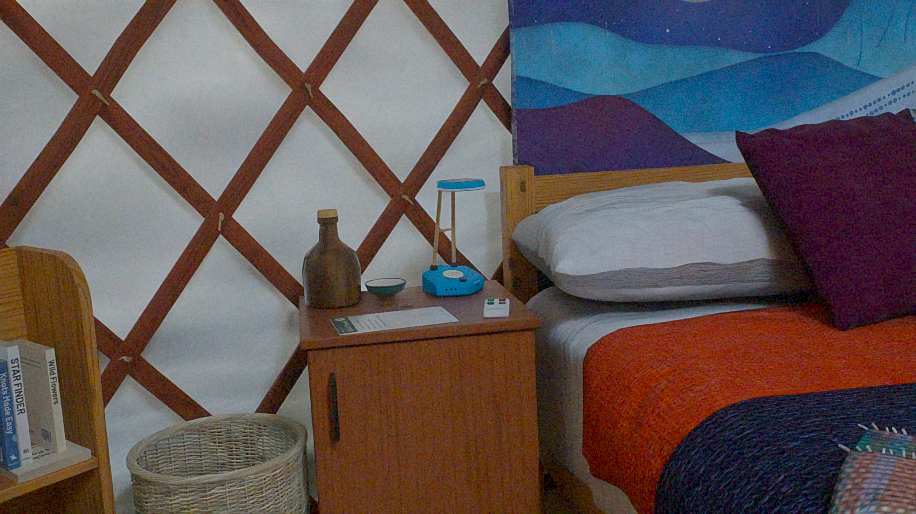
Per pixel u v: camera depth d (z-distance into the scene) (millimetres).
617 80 2060
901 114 1703
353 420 1545
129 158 1739
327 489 1556
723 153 2139
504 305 1616
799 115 2155
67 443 1489
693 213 1598
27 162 1626
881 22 2146
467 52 2032
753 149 1566
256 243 1859
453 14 2051
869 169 1546
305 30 1902
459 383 1569
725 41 2076
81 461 1448
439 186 1713
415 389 1557
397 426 1561
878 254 1464
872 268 1453
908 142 1596
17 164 1617
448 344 1555
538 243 1768
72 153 1671
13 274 1533
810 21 2095
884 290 1452
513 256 2001
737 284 1606
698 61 2078
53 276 1463
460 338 1557
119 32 1705
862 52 2156
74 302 1432
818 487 896
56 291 1465
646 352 1379
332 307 1704
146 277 1775
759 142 1573
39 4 1617
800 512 881
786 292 1650
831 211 1486
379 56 1988
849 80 2166
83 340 1433
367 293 1835
